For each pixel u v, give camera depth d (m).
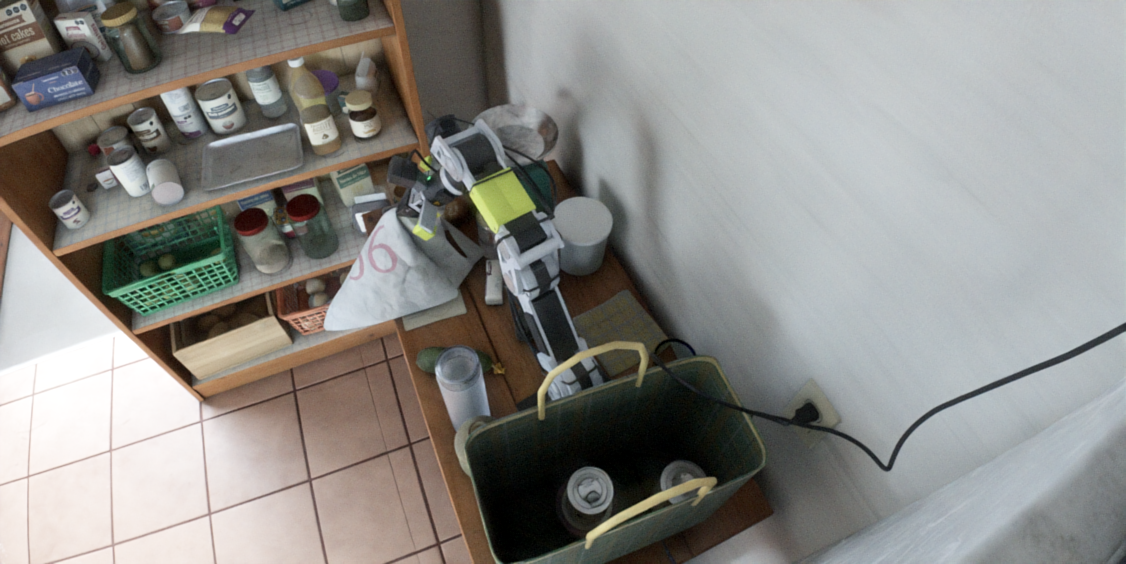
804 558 0.784
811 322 0.741
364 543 1.681
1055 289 0.423
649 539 0.808
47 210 1.276
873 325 0.637
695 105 0.834
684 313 1.087
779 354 0.833
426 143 1.516
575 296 1.201
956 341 0.533
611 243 1.329
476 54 1.857
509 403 1.052
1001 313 0.477
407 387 1.999
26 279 2.203
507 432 0.740
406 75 1.339
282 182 1.417
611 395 0.772
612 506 0.859
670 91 0.885
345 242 1.776
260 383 1.983
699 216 0.923
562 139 1.419
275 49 1.176
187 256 1.718
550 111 1.436
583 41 1.122
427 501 1.769
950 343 0.541
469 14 1.738
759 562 1.113
